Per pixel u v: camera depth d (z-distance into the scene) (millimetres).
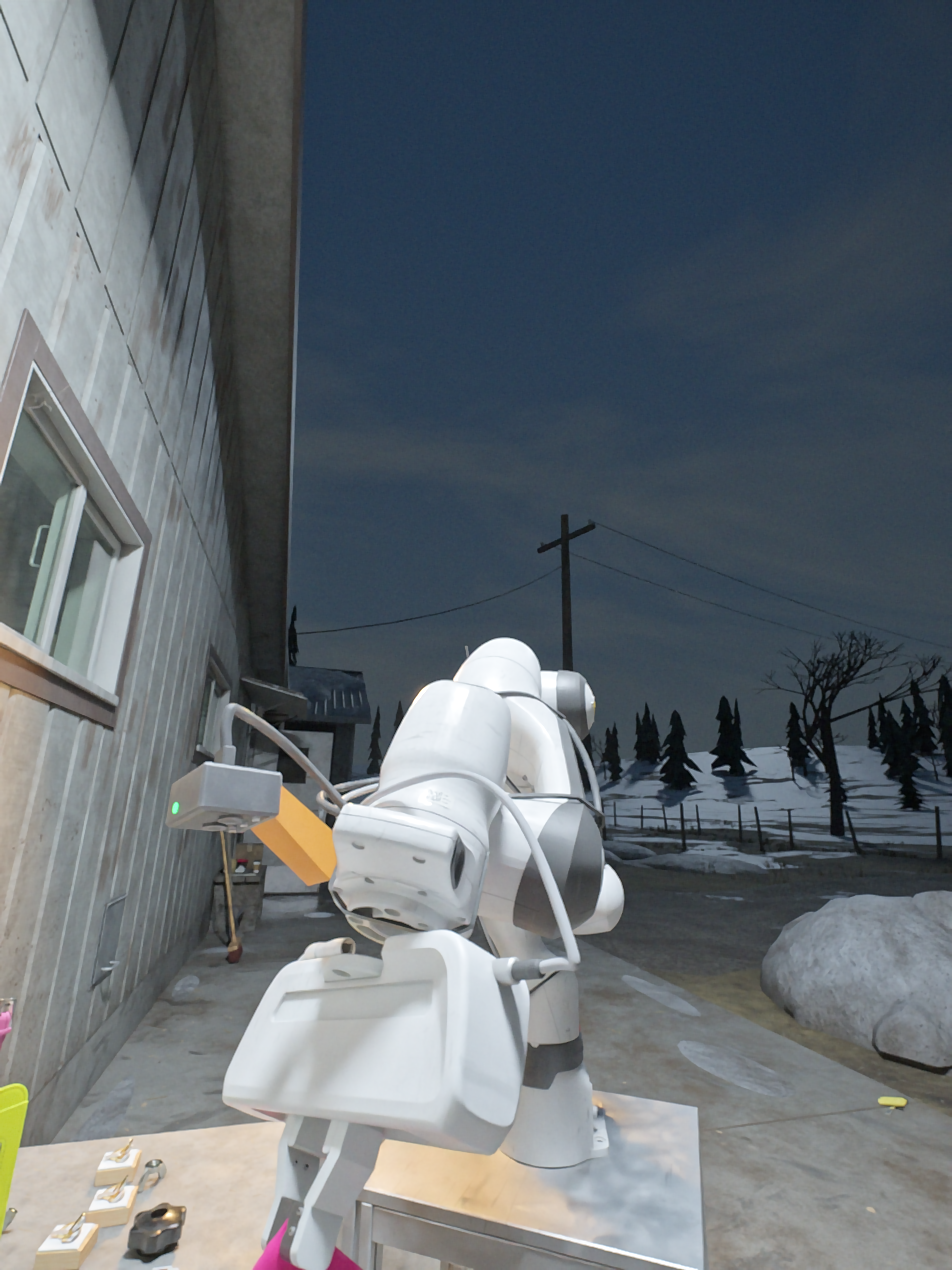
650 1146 858
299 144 2743
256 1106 310
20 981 1565
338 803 392
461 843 323
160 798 2901
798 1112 2212
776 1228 1584
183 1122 2040
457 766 387
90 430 1634
